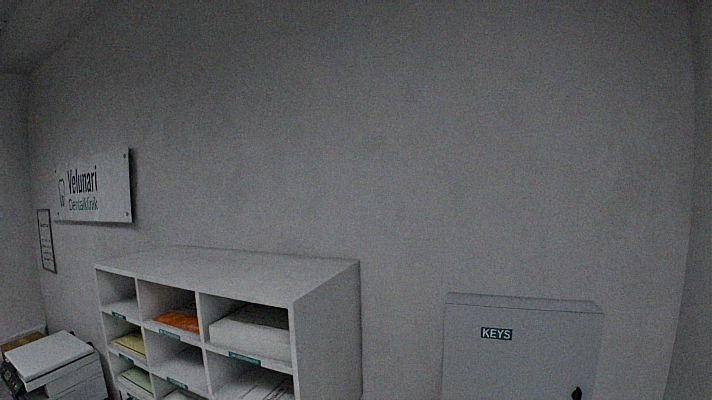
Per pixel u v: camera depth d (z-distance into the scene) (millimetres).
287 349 546
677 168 577
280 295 546
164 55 961
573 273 677
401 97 745
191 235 1002
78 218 1219
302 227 865
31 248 1518
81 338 1415
